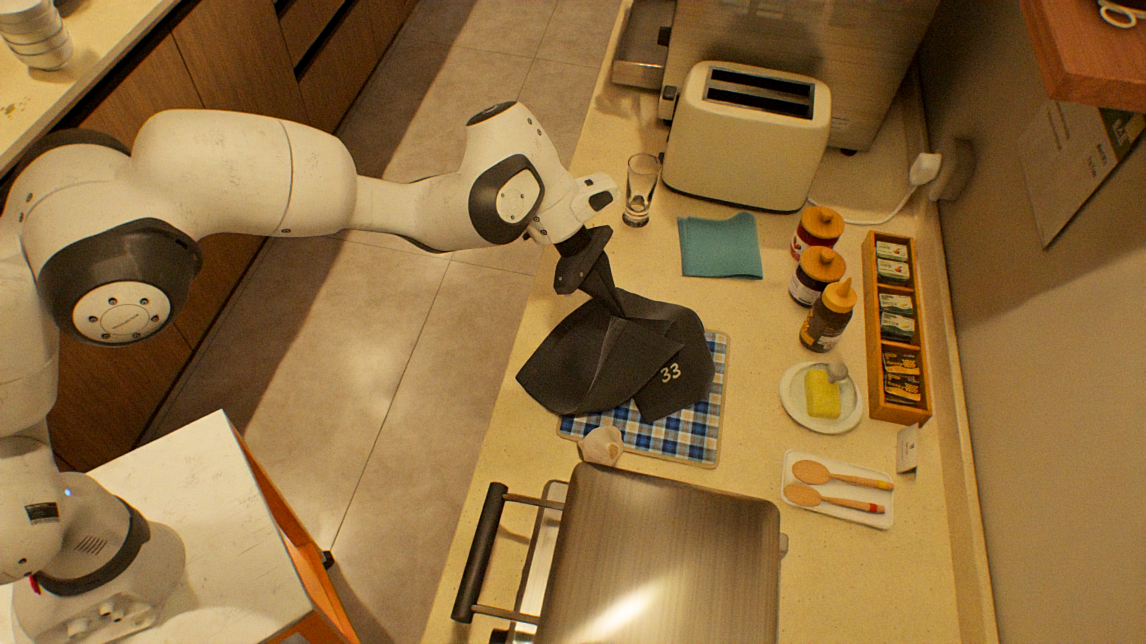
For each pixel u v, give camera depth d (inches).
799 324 45.40
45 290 21.61
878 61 48.34
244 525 41.85
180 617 38.74
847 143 53.87
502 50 122.00
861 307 46.40
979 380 38.70
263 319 86.94
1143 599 24.51
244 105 82.14
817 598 35.33
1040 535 30.83
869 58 48.31
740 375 42.97
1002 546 33.50
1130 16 21.63
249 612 39.01
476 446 77.84
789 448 40.18
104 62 59.88
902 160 55.19
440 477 75.57
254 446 76.96
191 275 24.05
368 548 70.87
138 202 23.05
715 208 51.37
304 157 25.27
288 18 87.62
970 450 37.82
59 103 56.29
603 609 27.53
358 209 31.72
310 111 97.28
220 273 83.86
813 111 50.57
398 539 71.50
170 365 77.95
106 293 21.73
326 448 77.10
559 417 40.67
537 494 38.06
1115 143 30.65
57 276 21.37
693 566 28.63
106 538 34.16
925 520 37.93
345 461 76.28
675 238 49.48
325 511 72.95
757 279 47.40
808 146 46.10
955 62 51.00
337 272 91.71
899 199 52.58
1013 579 32.14
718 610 27.66
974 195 43.74
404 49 121.20
